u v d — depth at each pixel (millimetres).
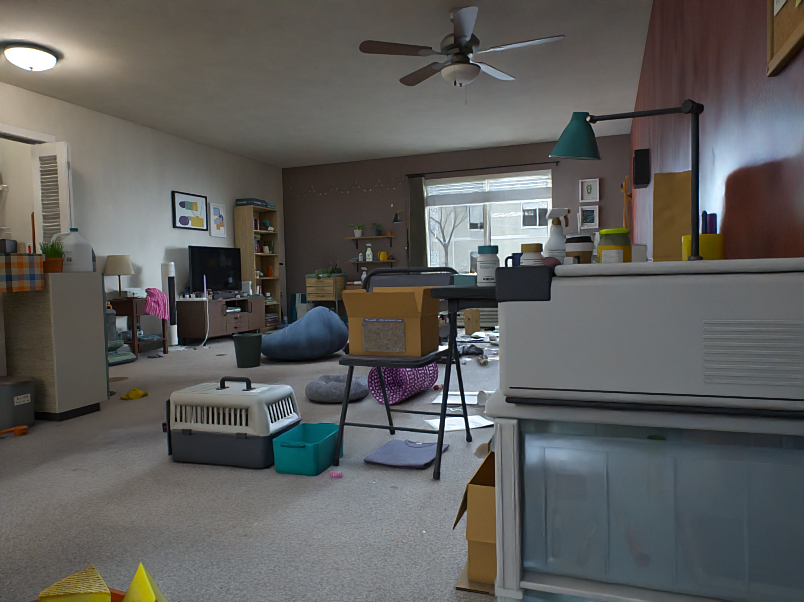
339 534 1687
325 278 8195
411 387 3363
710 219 1211
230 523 1783
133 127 6053
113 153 5804
